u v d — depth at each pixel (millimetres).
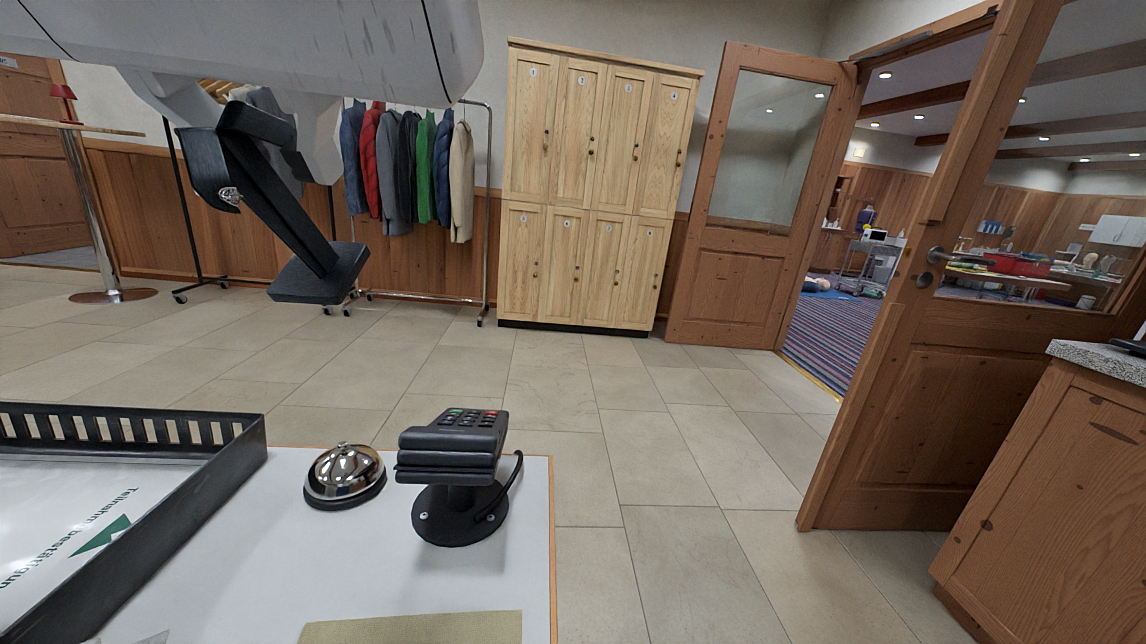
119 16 128
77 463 439
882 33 2393
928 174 7950
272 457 496
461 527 426
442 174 2513
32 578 325
